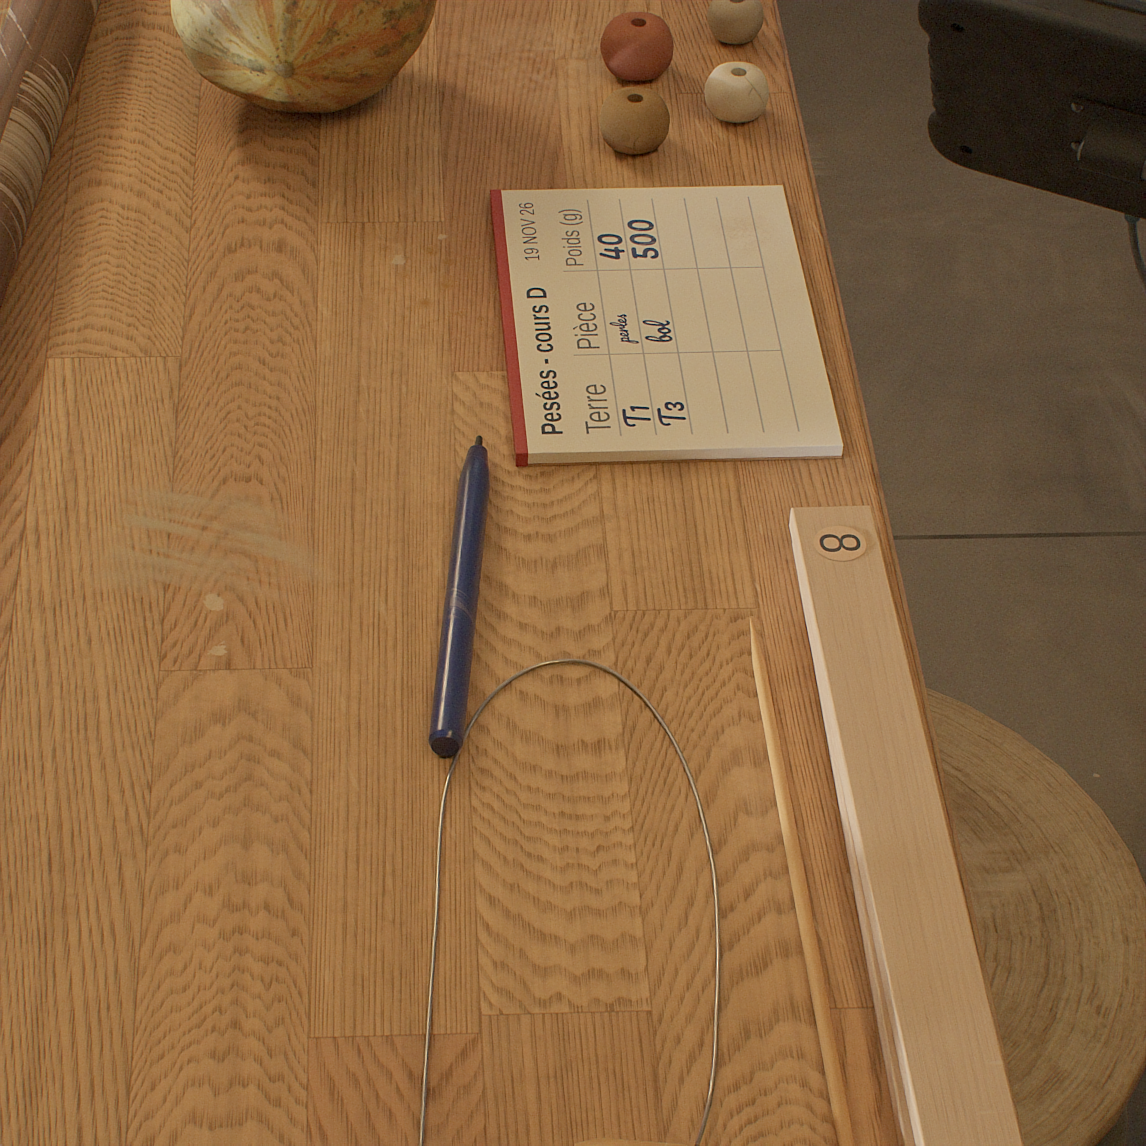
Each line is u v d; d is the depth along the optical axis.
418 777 0.805
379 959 0.755
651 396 0.929
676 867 0.783
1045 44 1.819
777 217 1.008
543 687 0.834
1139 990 1.080
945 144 1.974
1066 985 1.081
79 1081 0.722
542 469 0.909
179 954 0.754
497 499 0.897
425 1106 0.718
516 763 0.810
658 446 0.910
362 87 1.030
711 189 1.020
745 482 0.907
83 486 0.896
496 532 0.885
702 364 0.943
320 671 0.836
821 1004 0.743
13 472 0.900
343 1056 0.730
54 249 0.990
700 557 0.879
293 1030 0.736
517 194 1.014
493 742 0.816
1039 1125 1.031
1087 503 2.153
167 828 0.788
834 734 0.806
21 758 0.806
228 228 1.003
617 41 1.068
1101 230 2.424
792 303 0.970
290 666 0.837
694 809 0.799
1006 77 1.871
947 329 2.312
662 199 1.014
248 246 0.995
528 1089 0.724
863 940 0.761
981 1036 0.721
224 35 1.008
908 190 2.461
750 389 0.933
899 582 0.877
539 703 0.829
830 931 0.767
